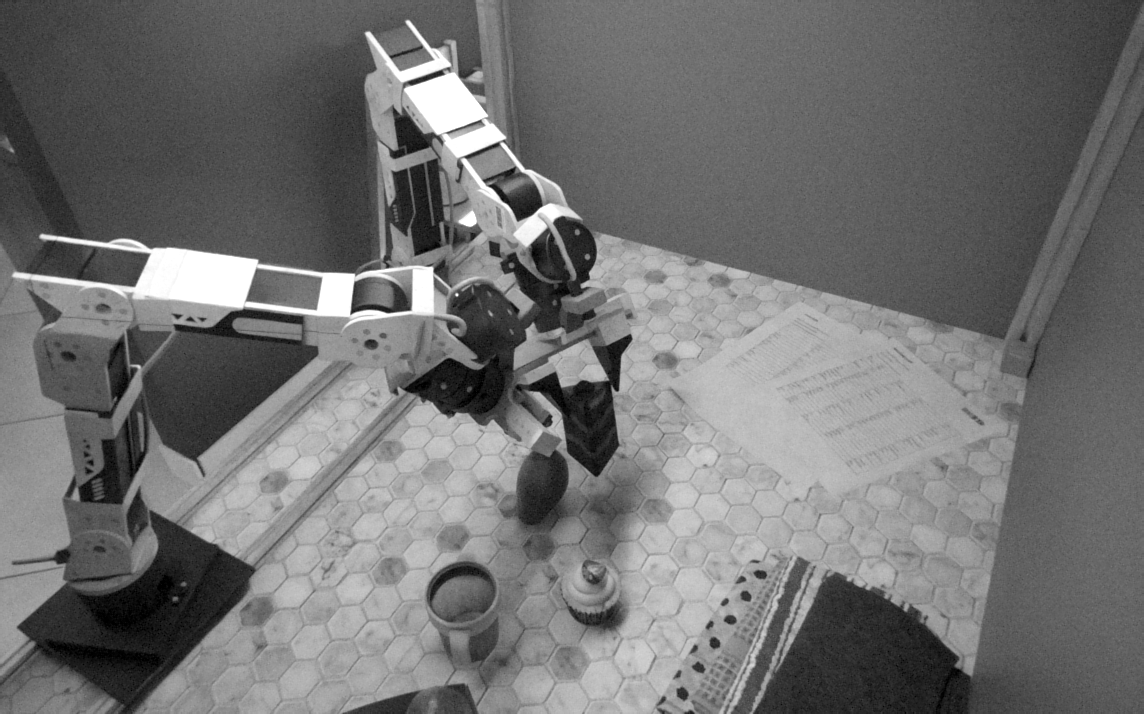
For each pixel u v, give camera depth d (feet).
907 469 3.497
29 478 7.632
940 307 4.174
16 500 7.433
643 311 4.412
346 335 2.237
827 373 3.965
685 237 4.720
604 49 4.276
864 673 2.642
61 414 8.287
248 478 3.629
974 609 2.985
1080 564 1.913
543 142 4.835
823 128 3.935
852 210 4.106
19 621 6.472
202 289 2.168
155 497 7.385
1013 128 3.515
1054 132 3.445
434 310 2.336
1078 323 2.999
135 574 2.844
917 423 3.694
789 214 4.297
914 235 4.019
